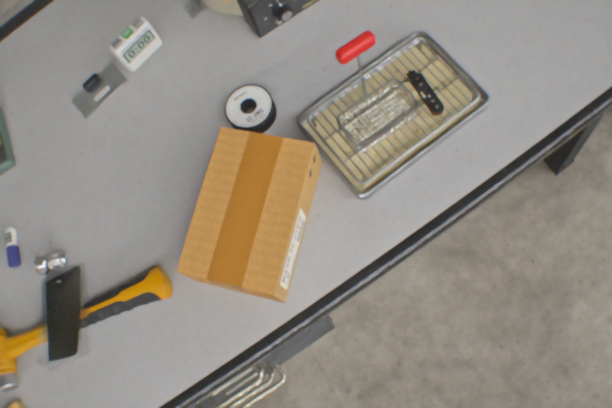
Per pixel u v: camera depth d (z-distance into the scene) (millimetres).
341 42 895
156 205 868
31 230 892
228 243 760
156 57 941
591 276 1483
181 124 899
